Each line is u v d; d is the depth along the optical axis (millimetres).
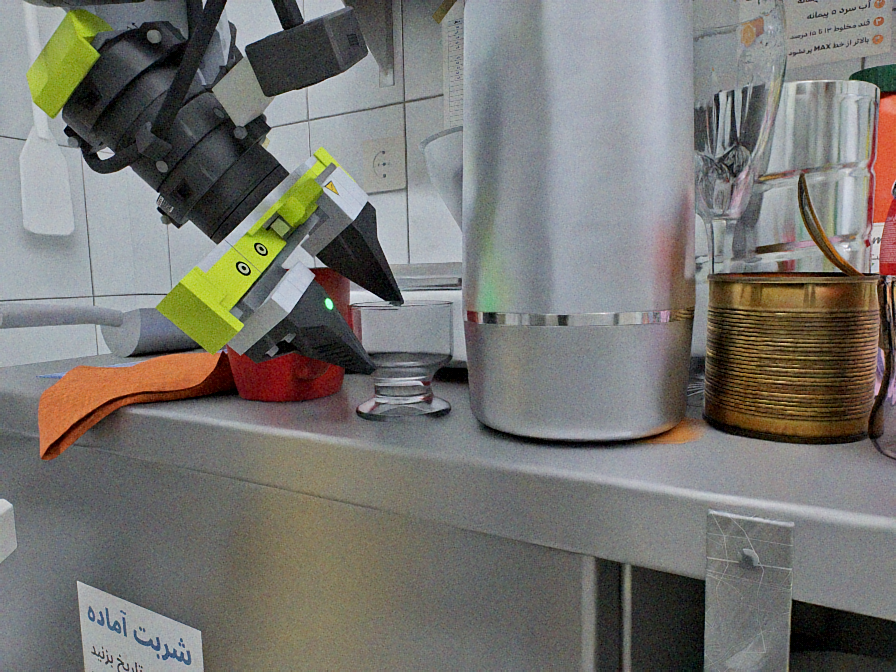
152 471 438
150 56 296
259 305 295
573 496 260
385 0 992
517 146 285
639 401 290
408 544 330
